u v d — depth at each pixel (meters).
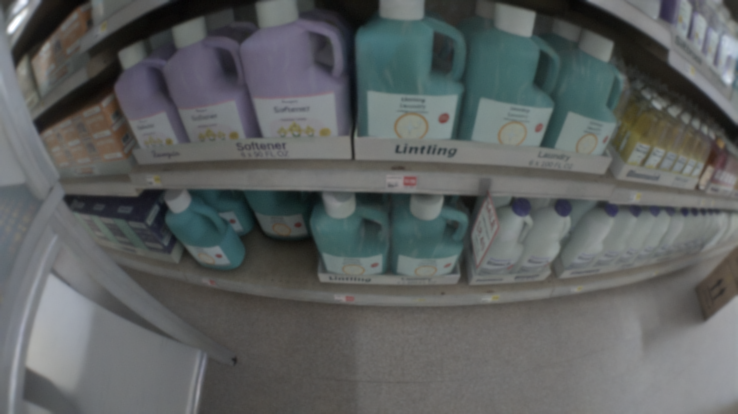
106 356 0.448
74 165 0.548
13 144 0.089
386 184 0.525
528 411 0.610
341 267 0.735
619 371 0.620
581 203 0.697
